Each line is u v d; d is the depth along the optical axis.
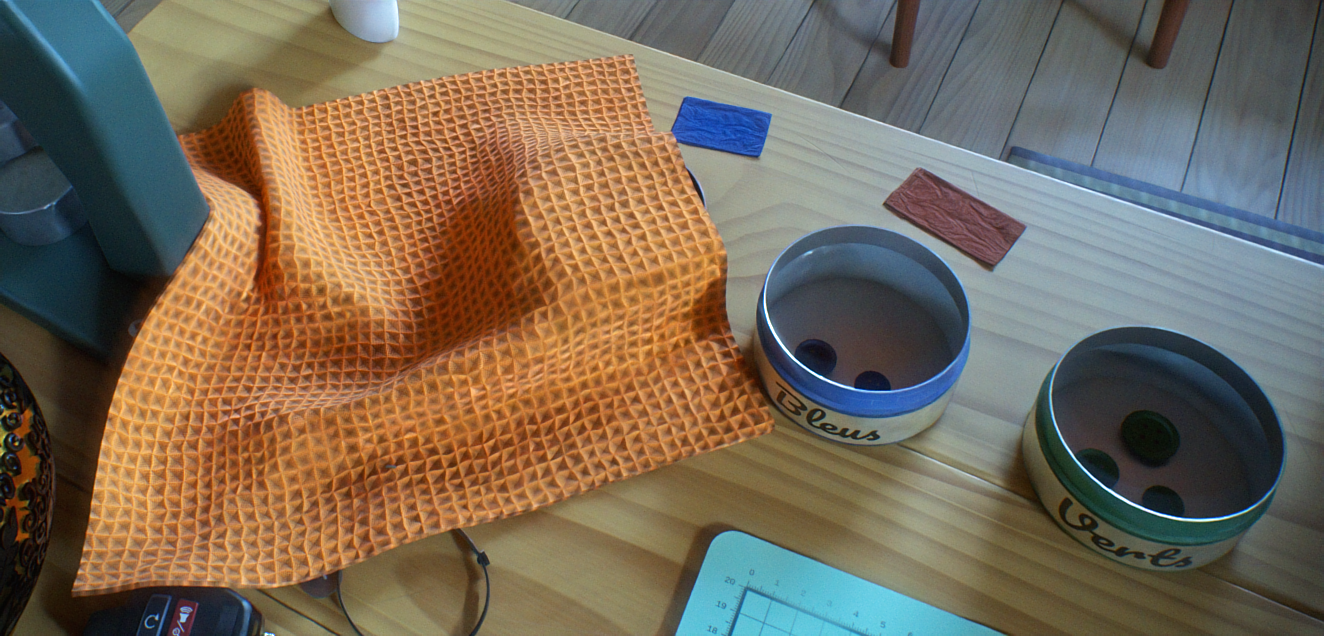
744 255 0.579
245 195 0.585
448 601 0.478
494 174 0.595
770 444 0.514
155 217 0.516
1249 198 1.534
